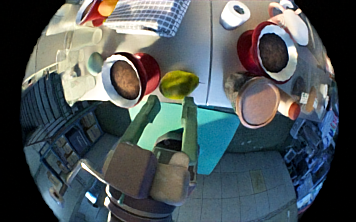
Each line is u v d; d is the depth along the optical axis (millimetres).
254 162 1223
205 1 119
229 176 1106
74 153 974
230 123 377
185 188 62
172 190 60
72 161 885
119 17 108
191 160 91
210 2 120
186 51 198
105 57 225
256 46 98
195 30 168
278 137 1170
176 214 712
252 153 1393
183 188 62
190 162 92
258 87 113
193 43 185
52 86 648
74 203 360
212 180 1092
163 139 422
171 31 153
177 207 792
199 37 175
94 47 207
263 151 1380
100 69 220
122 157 59
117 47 207
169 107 390
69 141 948
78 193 555
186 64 213
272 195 613
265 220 329
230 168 1220
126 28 140
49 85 598
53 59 118
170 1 93
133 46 204
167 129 448
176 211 746
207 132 418
